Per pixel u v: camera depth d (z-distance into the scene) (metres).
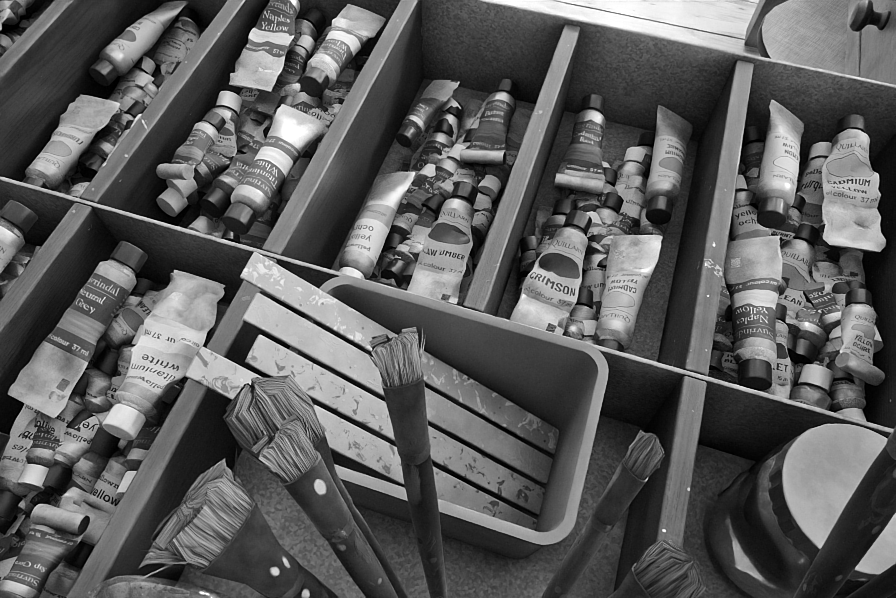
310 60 0.524
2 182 0.472
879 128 0.541
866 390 0.466
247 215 0.457
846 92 0.524
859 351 0.431
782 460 0.352
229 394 0.359
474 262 0.540
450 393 0.430
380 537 0.439
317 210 0.479
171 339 0.424
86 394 0.423
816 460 0.346
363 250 0.488
